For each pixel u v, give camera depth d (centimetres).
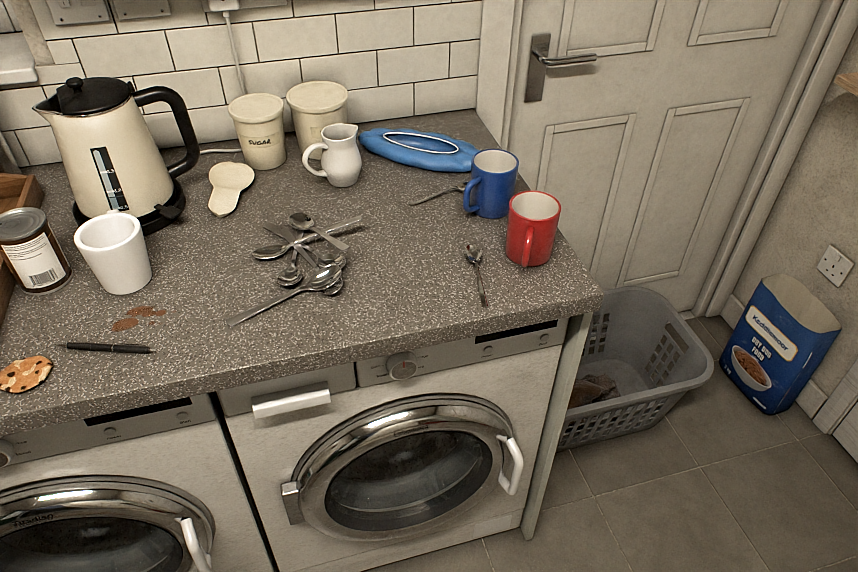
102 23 108.3
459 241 106.0
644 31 143.3
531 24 134.6
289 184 117.7
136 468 104.2
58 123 94.4
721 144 173.6
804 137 174.2
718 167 178.6
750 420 189.8
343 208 112.4
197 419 99.7
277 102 117.2
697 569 157.2
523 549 160.5
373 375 104.6
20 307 93.7
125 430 96.8
